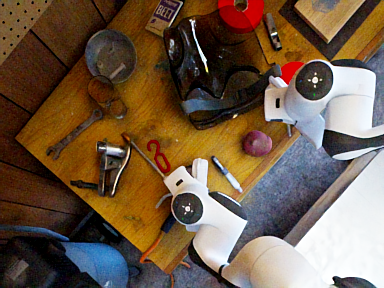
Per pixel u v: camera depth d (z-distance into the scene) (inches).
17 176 47.90
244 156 42.74
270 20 40.07
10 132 41.13
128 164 42.63
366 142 27.53
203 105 37.50
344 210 47.90
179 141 42.42
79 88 41.53
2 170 44.72
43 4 31.67
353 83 26.78
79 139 42.20
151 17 40.58
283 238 79.13
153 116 42.03
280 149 42.74
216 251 32.60
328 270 48.83
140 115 42.00
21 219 56.43
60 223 68.34
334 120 28.20
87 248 59.30
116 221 43.40
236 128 42.35
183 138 42.38
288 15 40.82
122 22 40.77
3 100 37.11
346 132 27.88
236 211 31.63
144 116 42.02
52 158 42.15
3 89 36.14
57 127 42.00
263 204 78.18
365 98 27.42
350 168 72.27
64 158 42.43
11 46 32.17
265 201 78.11
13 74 35.78
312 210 73.14
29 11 31.11
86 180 42.77
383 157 47.17
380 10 41.06
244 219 32.30
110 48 40.62
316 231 48.18
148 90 41.68
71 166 42.55
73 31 37.77
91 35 40.15
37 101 40.96
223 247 32.67
